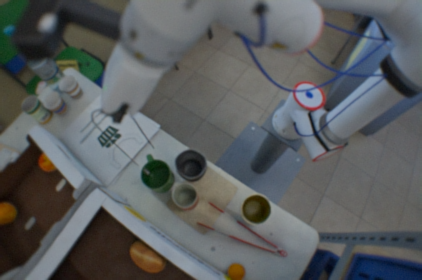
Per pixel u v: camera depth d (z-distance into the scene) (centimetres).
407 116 164.4
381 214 131.1
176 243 55.9
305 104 67.4
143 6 16.4
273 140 95.4
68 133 73.4
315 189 139.6
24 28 13.6
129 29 18.6
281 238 60.8
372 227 127.7
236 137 154.7
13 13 92.0
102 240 59.4
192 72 178.2
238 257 58.8
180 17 16.5
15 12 92.4
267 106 165.3
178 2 15.3
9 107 118.7
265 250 59.5
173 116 161.2
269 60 184.6
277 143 94.8
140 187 66.9
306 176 143.3
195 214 63.5
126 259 57.5
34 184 65.6
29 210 61.9
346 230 127.8
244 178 141.6
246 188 67.1
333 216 132.0
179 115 161.6
